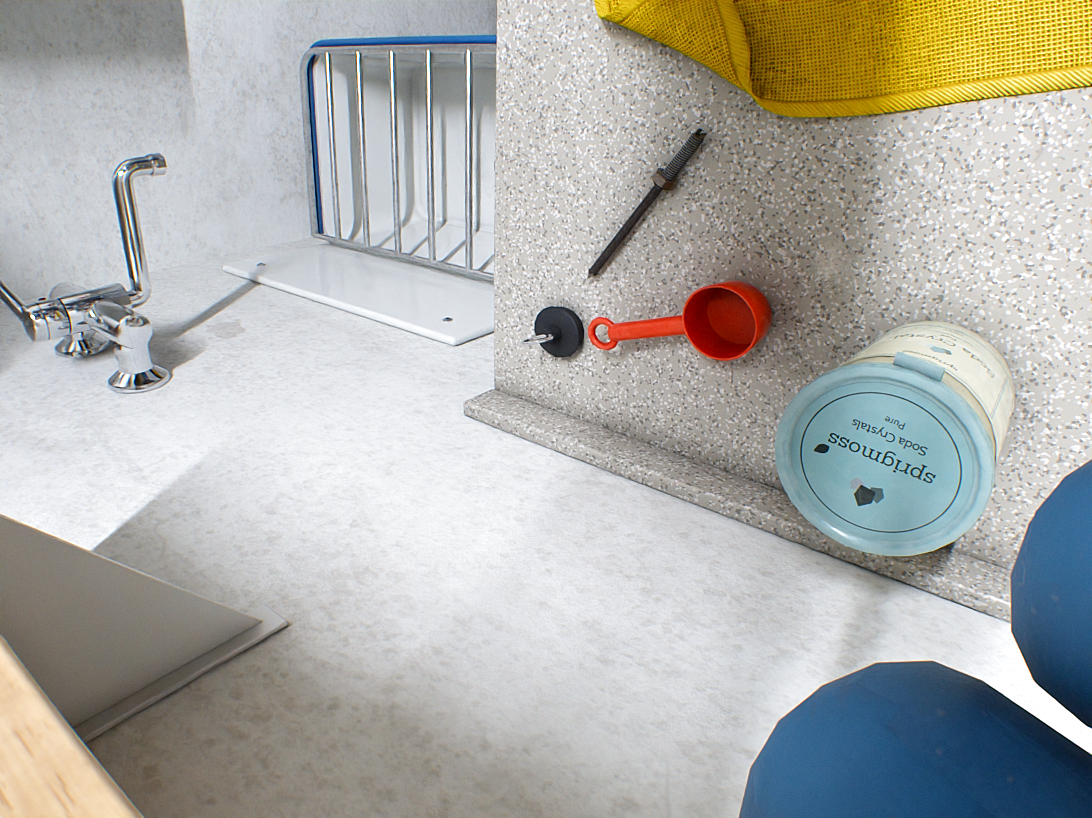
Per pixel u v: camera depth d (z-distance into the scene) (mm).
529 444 643
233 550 486
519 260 631
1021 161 385
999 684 395
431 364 796
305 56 1070
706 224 517
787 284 497
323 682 385
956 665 410
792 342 510
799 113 443
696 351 559
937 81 394
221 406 685
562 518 542
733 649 422
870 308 468
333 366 782
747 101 466
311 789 323
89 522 503
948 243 424
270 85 1162
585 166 558
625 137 529
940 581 459
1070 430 417
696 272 535
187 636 377
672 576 484
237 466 587
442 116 1228
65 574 313
